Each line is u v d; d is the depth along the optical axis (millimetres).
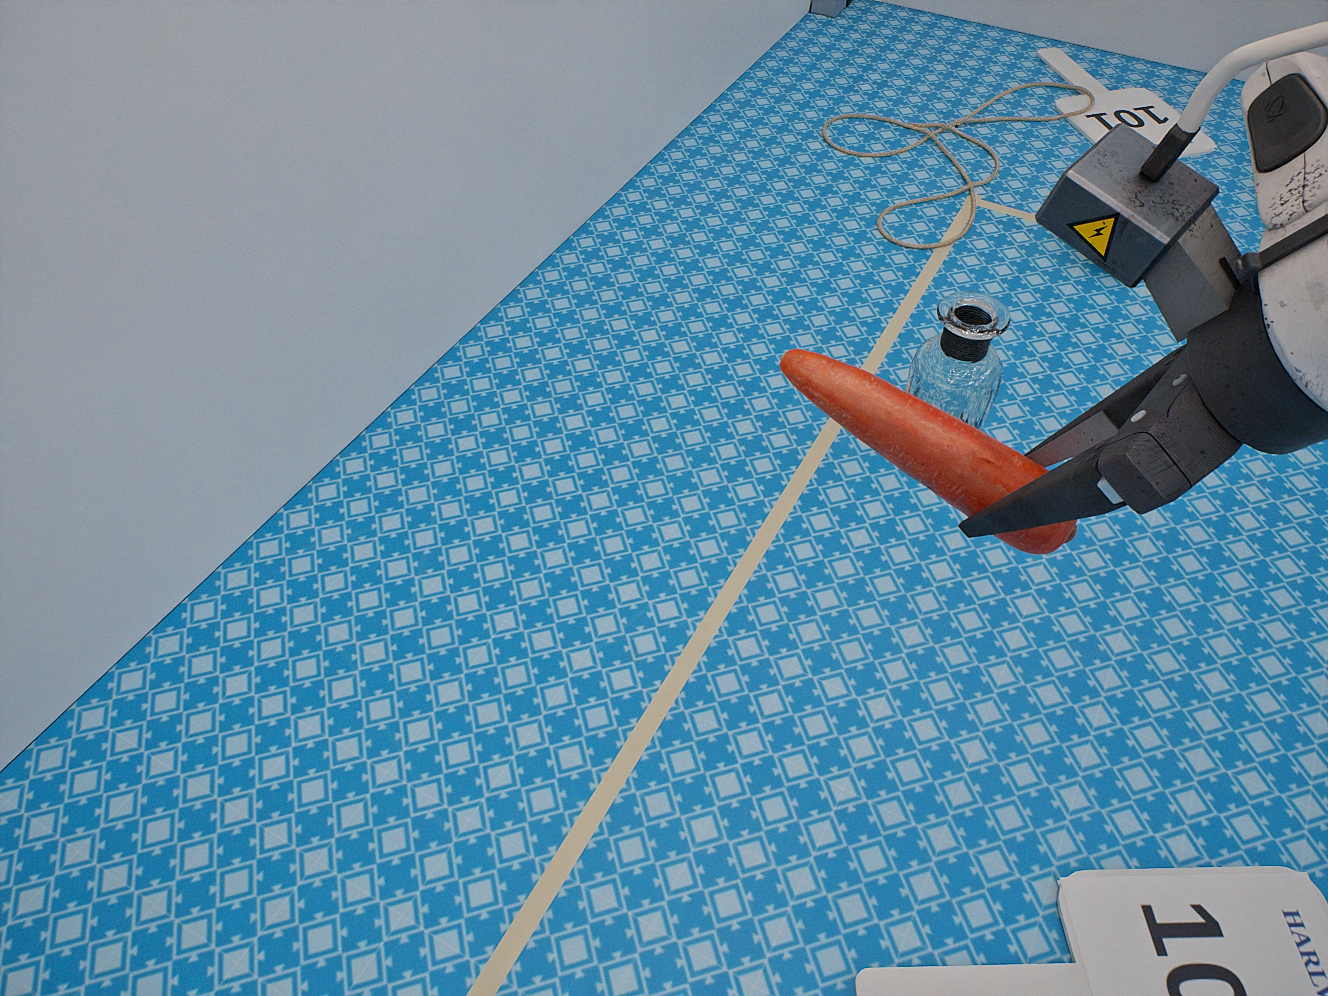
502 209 832
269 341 649
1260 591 676
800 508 724
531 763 590
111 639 623
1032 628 655
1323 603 670
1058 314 877
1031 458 457
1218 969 511
